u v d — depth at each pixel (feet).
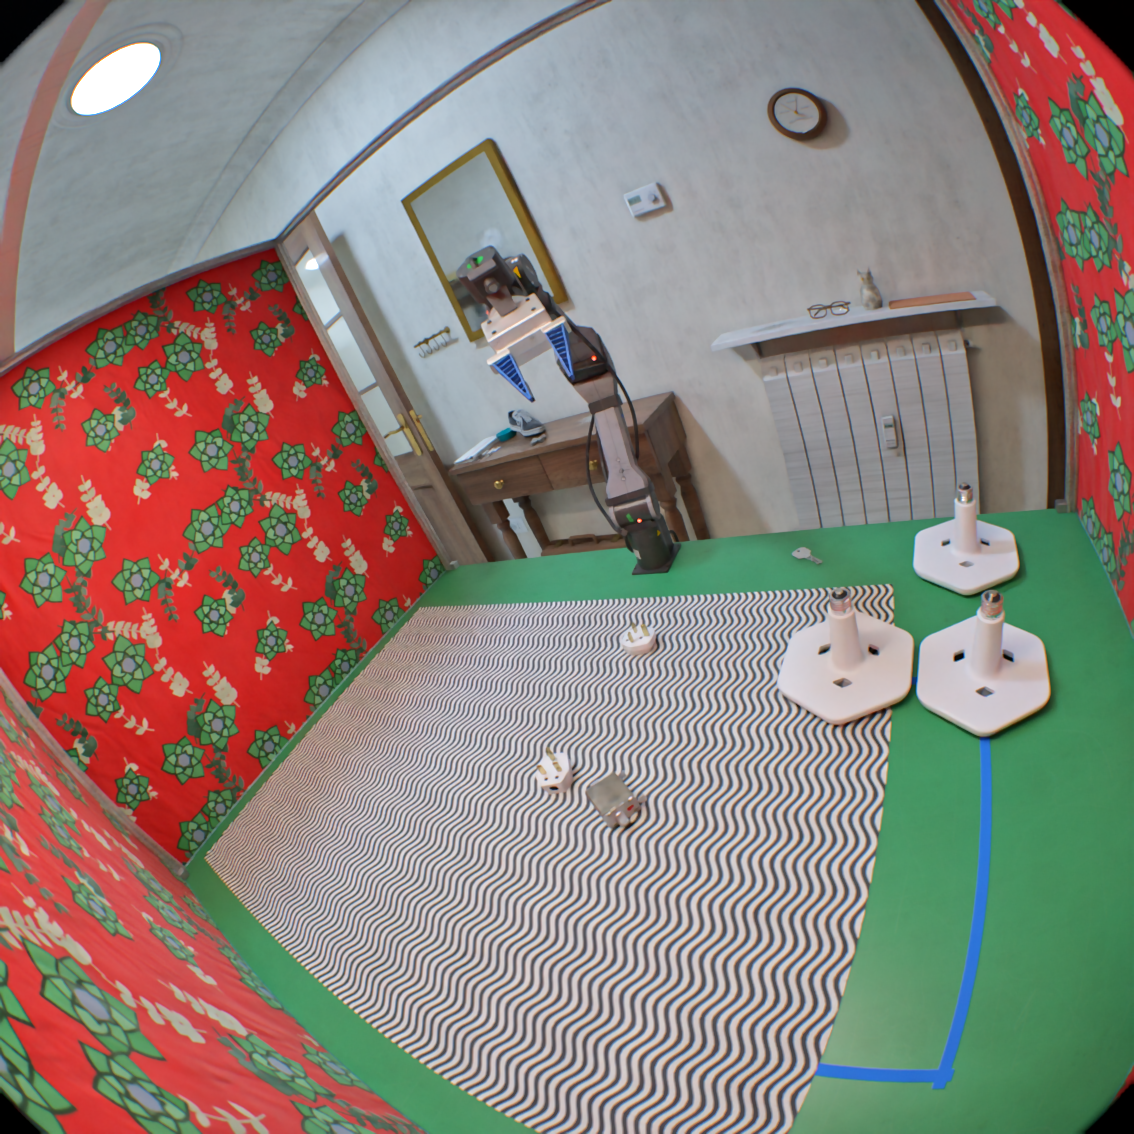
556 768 2.158
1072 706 1.291
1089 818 0.958
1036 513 2.125
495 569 4.346
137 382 2.538
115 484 2.461
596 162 4.388
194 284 2.790
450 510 7.942
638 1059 1.101
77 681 2.191
